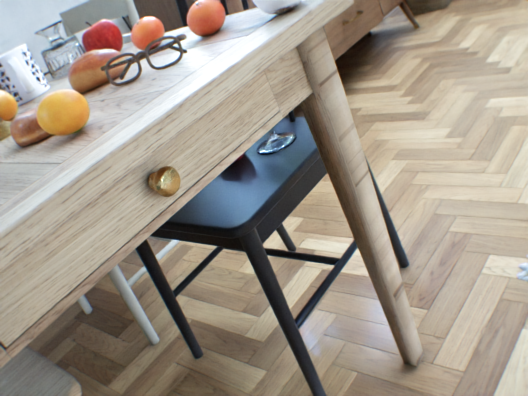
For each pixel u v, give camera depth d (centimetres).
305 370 107.6
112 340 159.9
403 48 281.6
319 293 110.7
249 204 97.4
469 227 140.8
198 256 182.2
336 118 84.3
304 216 177.7
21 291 51.4
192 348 136.9
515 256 125.3
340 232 162.0
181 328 133.9
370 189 92.6
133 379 141.1
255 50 64.7
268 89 75.0
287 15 74.4
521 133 168.9
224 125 69.4
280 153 111.2
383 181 177.1
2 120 82.2
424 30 293.9
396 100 228.2
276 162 108.2
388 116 217.8
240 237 94.9
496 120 181.9
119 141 53.1
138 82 75.0
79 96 61.1
